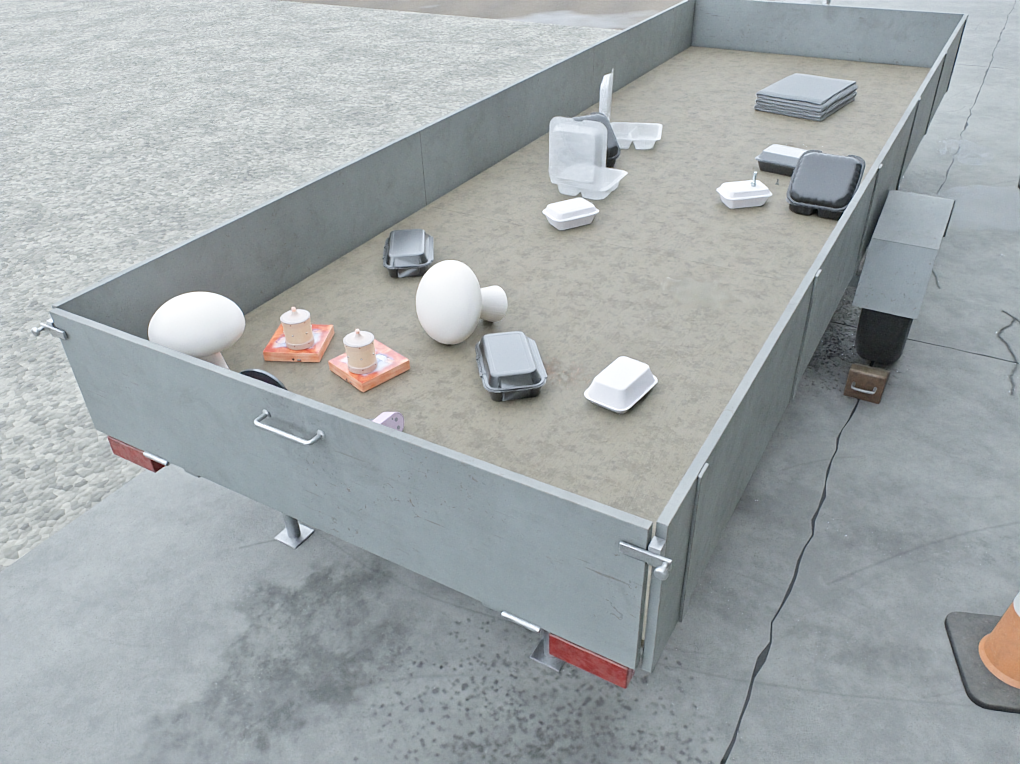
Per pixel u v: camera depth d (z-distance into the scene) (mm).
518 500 1350
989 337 3147
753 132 3638
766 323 2267
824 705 1868
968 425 2701
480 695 1913
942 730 1809
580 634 1450
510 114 3389
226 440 1739
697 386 2025
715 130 3676
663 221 2860
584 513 1285
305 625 2095
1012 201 4227
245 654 2026
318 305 2423
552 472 1772
